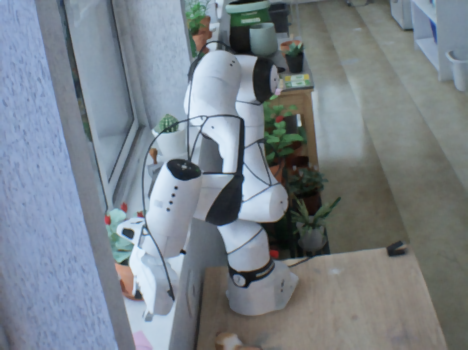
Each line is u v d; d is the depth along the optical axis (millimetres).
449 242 3318
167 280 1328
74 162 1015
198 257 2132
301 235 2945
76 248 1040
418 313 1770
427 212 3625
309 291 1960
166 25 2479
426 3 5849
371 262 2040
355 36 6898
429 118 4767
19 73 956
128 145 2364
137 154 2348
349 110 5142
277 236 3545
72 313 1081
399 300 1840
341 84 5683
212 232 2565
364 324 1774
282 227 3503
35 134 984
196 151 2372
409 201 3770
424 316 1753
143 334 1481
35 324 1096
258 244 1852
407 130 4646
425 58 5962
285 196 1788
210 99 1546
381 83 5561
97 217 1095
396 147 4433
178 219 1338
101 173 1874
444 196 3746
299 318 1851
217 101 1545
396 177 4057
